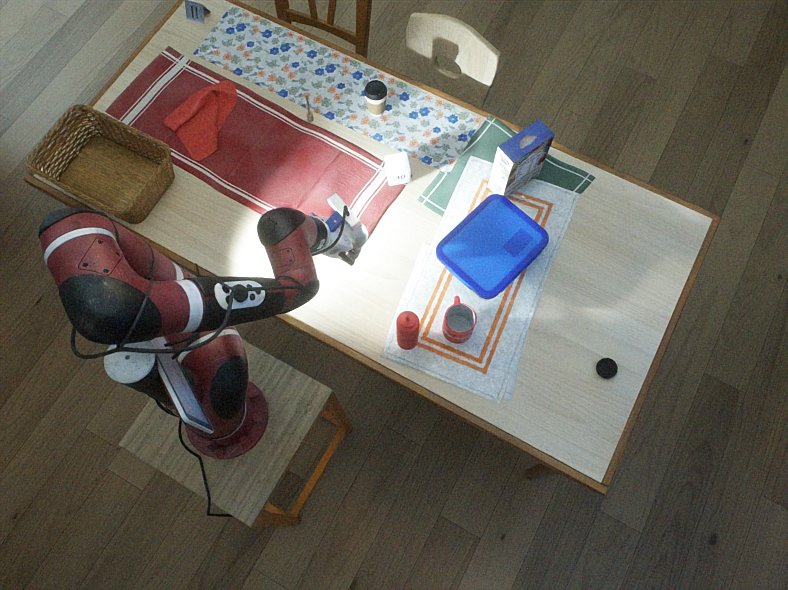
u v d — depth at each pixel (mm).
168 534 2155
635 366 1588
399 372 1585
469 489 2202
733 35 2892
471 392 1566
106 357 1014
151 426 1578
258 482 1530
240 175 1785
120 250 964
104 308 879
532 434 1530
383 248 1705
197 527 2163
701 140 2696
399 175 1727
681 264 1685
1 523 2171
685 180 2629
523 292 1656
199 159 1801
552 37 2893
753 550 2130
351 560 2124
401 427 2278
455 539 2146
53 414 2300
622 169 2649
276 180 1779
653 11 2943
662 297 1652
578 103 2766
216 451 1538
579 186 1768
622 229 1721
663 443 2254
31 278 2487
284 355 2373
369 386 2331
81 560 2128
